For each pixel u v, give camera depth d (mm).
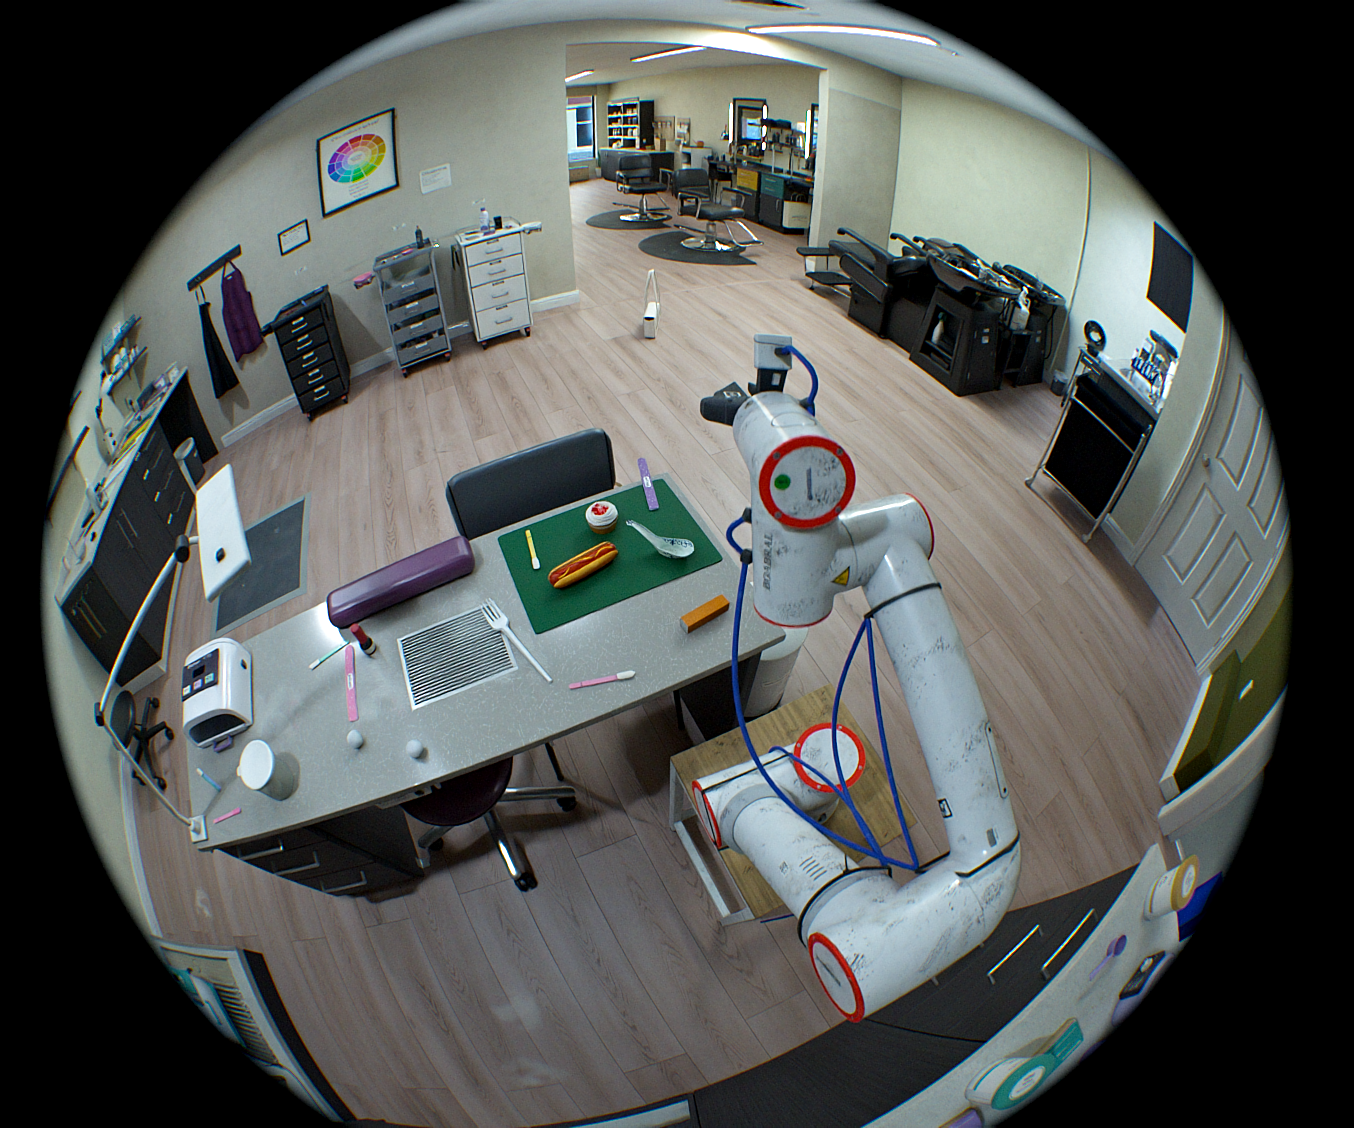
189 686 760
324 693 908
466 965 1186
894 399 2871
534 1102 880
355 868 1058
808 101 3673
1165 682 1667
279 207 1778
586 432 1211
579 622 1019
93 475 1296
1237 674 1213
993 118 1948
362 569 2085
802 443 391
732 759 996
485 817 1384
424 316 3061
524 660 969
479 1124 766
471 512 1192
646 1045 1057
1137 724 1563
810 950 424
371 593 990
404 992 1086
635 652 981
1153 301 1231
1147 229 1314
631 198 6645
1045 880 1253
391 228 2482
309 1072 643
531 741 875
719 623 1018
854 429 2652
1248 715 833
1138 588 2032
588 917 1320
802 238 5152
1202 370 1100
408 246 2607
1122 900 477
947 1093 337
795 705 1062
